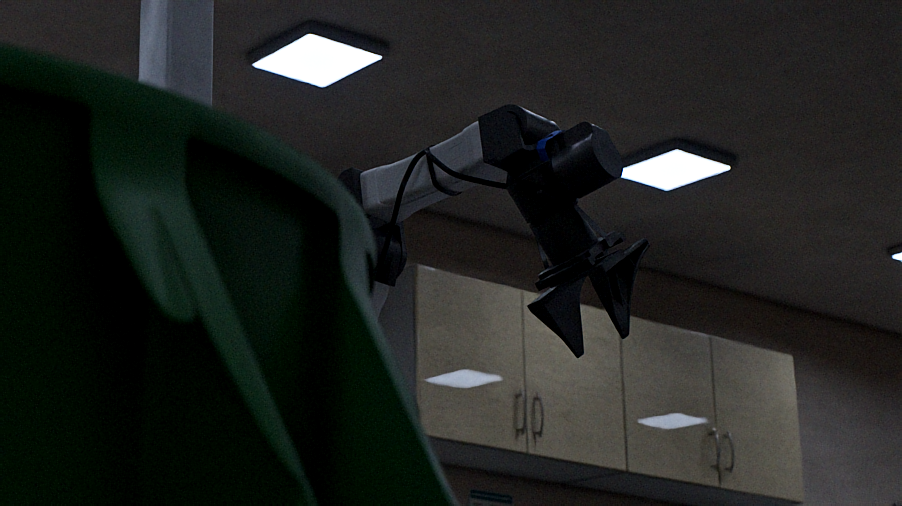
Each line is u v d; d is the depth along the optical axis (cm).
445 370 602.7
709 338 681.2
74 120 69.3
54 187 68.2
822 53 516.5
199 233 69.1
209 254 68.7
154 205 68.4
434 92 553.6
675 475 653.6
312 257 79.9
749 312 749.6
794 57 519.8
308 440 77.7
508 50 521.7
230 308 67.2
